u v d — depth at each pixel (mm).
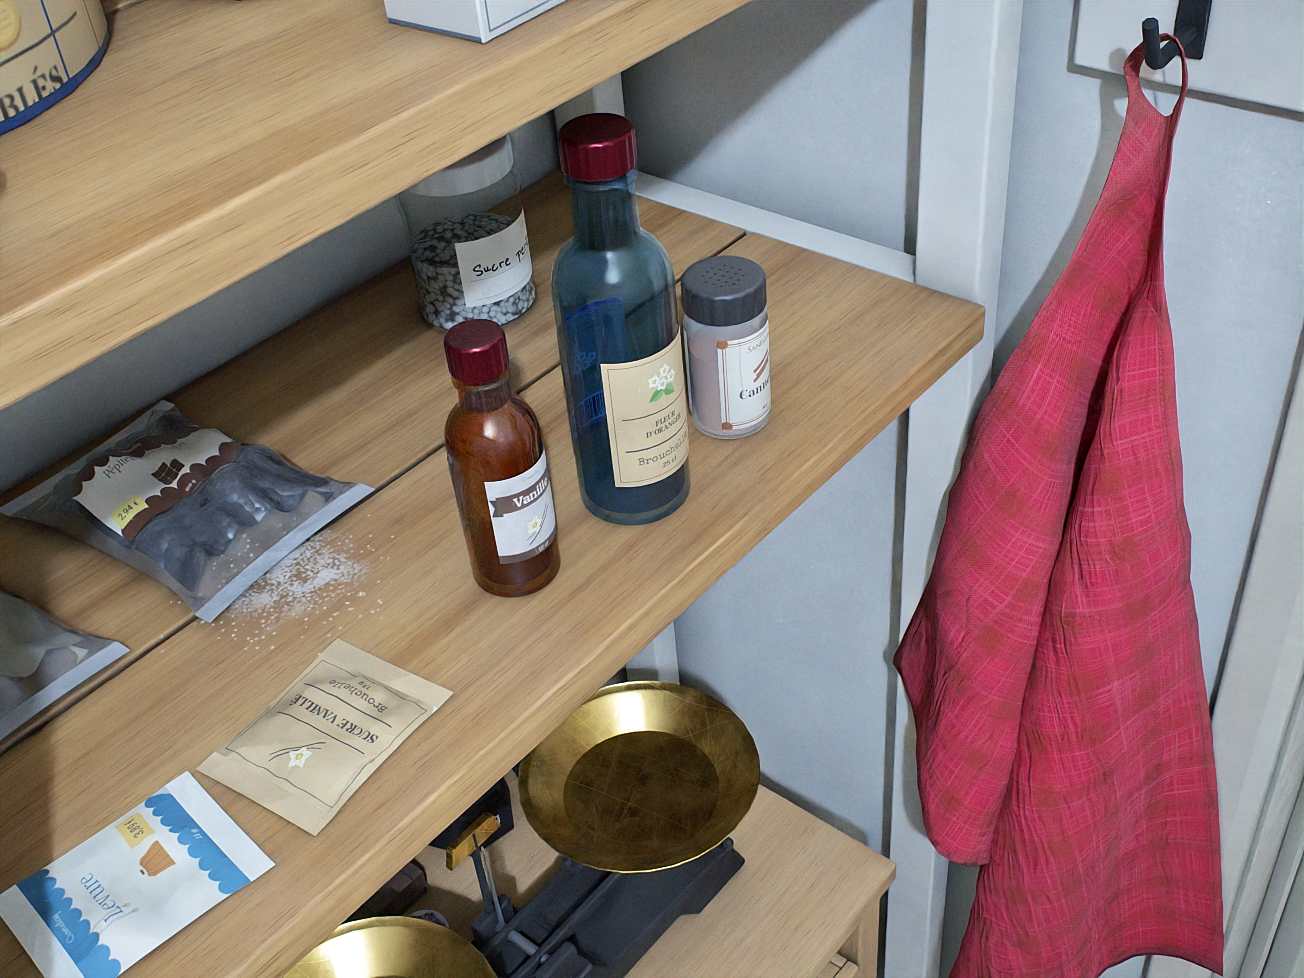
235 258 412
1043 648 895
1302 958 1319
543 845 1100
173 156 432
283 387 837
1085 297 794
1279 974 1303
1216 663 944
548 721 633
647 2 511
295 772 596
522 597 676
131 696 646
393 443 783
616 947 968
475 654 649
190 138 441
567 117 999
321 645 662
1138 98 718
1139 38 731
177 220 397
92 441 809
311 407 818
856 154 916
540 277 912
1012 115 795
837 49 881
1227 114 740
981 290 848
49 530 748
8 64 450
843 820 1351
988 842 1007
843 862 1065
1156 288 757
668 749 1010
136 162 430
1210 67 715
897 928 1288
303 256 890
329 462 774
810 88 912
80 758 619
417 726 615
